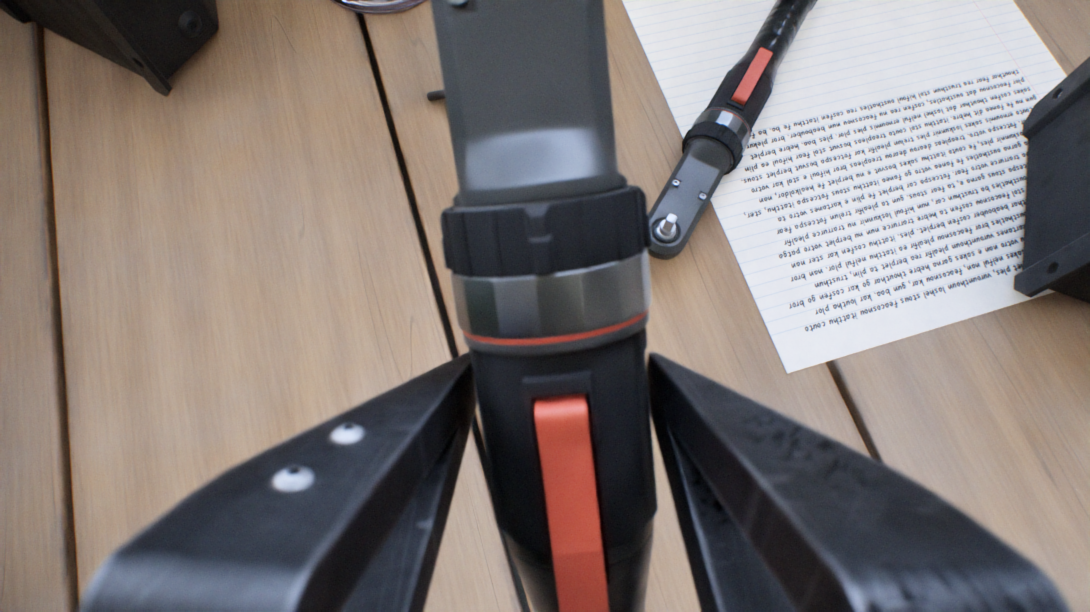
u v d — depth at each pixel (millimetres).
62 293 353
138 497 318
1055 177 380
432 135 403
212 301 356
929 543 61
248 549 59
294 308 357
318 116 403
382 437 84
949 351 368
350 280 365
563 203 94
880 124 423
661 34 440
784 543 67
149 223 371
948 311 376
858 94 431
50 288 355
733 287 376
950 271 386
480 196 99
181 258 364
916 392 359
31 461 321
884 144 417
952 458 346
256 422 334
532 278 96
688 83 426
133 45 346
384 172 391
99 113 396
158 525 62
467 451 334
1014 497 340
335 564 62
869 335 368
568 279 96
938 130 423
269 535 61
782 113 422
